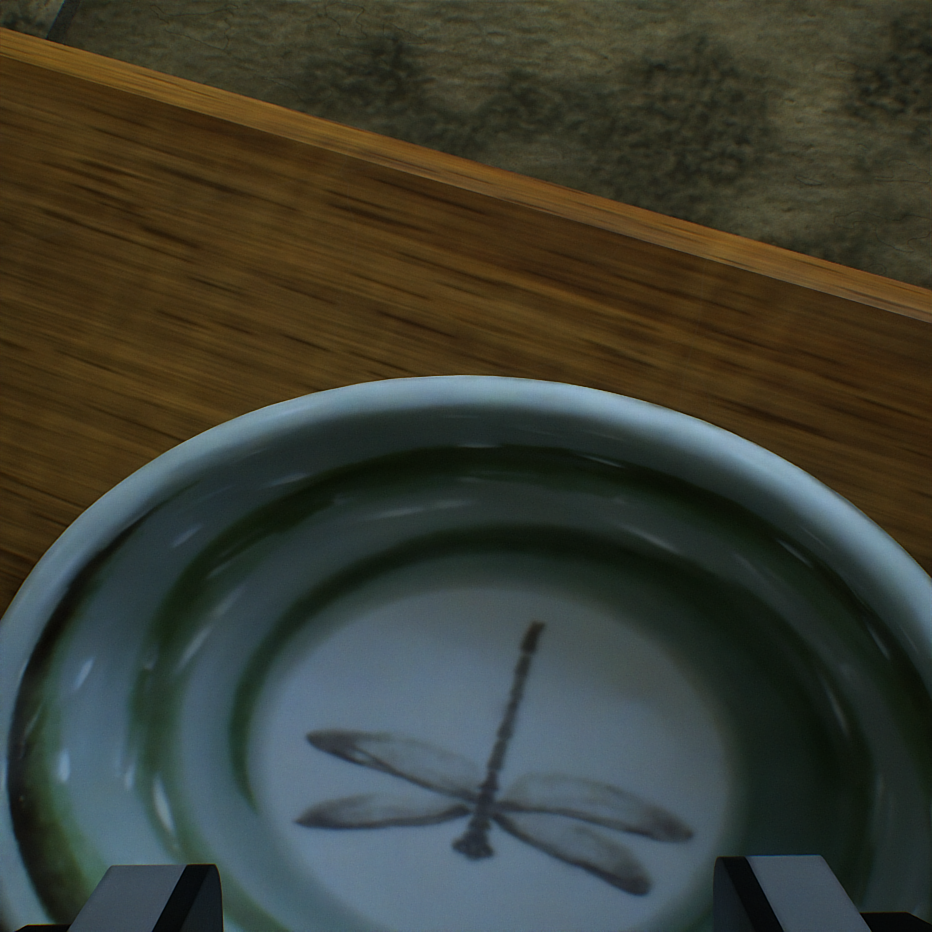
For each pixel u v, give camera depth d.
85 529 0.162
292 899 0.172
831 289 0.168
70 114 0.188
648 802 0.163
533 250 0.175
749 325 0.169
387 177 0.179
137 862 0.172
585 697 0.165
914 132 0.689
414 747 0.169
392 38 0.747
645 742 0.163
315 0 0.757
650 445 0.149
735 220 0.708
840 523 0.144
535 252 0.175
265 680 0.173
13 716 0.165
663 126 0.716
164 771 0.174
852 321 0.166
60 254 0.189
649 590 0.162
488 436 0.157
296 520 0.168
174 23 0.775
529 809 0.166
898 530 0.165
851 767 0.156
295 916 0.172
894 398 0.165
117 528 0.162
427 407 0.154
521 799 0.166
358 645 0.171
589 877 0.165
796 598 0.155
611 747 0.164
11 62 0.190
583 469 0.158
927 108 0.688
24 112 0.190
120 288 0.187
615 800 0.164
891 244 0.692
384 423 0.156
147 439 0.186
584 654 0.165
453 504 0.166
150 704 0.173
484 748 0.167
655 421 0.148
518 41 0.733
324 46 0.756
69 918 0.167
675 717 0.163
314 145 0.181
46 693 0.168
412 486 0.165
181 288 0.185
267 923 0.172
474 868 0.168
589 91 0.724
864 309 0.166
